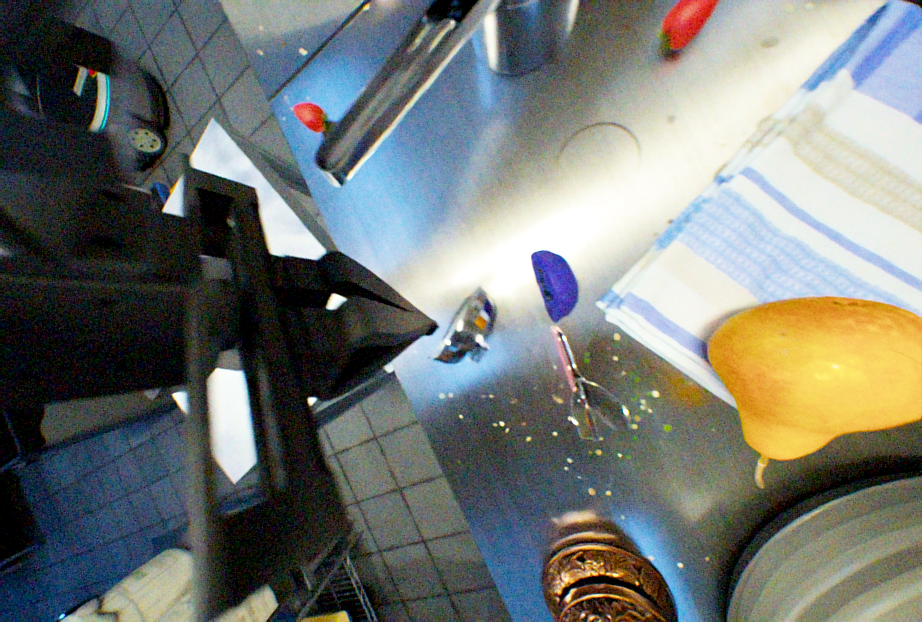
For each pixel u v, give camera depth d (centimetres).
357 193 25.1
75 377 5.8
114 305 5.1
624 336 20.1
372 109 14.8
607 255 19.9
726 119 17.4
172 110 147.0
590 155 19.6
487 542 24.8
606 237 19.8
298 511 5.4
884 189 14.8
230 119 136.7
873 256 15.3
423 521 127.8
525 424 22.8
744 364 12.9
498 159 21.4
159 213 6.2
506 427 23.3
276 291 8.9
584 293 20.6
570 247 20.6
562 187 20.3
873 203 15.0
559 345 18.7
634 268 18.8
